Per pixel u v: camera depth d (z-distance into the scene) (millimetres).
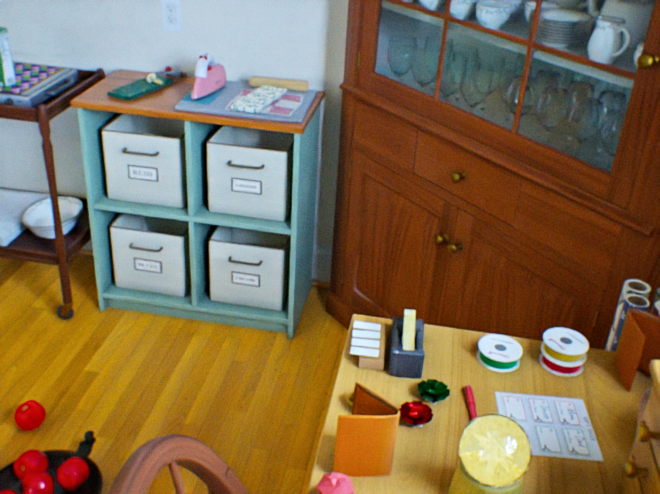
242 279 2688
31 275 2988
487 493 1051
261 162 2461
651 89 1594
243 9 2587
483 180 2054
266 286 2686
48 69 2640
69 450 2137
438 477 1156
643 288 1614
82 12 2689
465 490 1070
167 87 2571
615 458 1213
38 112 2358
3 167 3049
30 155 3001
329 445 1202
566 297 1925
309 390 2478
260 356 2619
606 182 1738
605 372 1405
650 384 1382
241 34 2629
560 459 1204
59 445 2210
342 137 2541
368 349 1387
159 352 2609
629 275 1747
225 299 2745
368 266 2604
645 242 1692
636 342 1330
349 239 2658
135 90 2481
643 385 1378
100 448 2208
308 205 2683
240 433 2290
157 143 2494
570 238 1860
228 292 2728
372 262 2579
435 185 2217
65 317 2734
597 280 1824
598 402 1330
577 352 1369
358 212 2573
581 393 1348
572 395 1342
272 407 2398
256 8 2578
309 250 2847
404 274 2448
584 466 1194
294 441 2274
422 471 1165
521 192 1953
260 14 2585
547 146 1855
